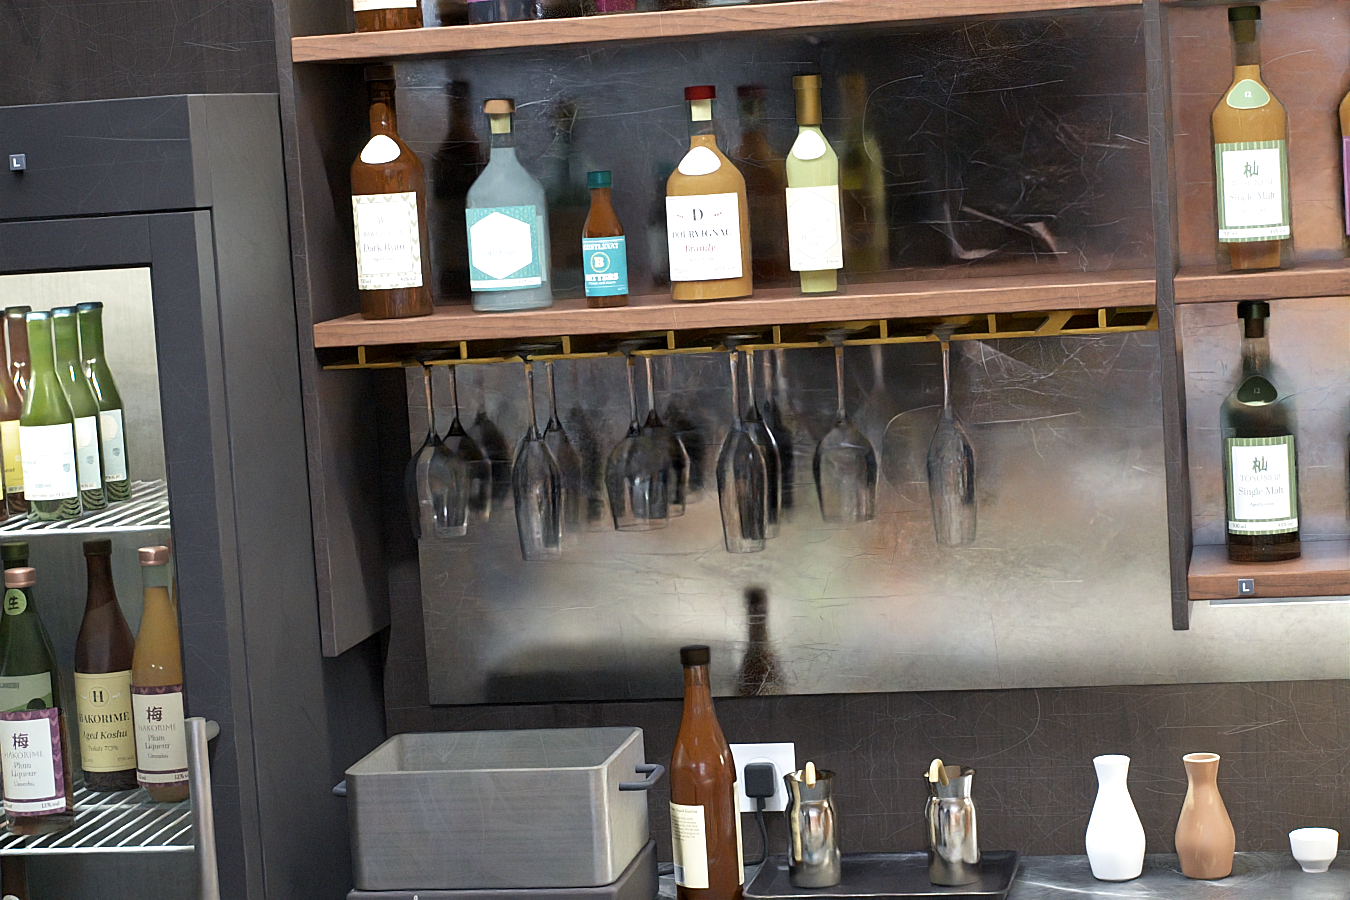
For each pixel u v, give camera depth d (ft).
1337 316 11.659
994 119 11.811
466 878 11.099
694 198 11.349
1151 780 11.999
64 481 11.275
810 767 11.487
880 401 12.013
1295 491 11.249
